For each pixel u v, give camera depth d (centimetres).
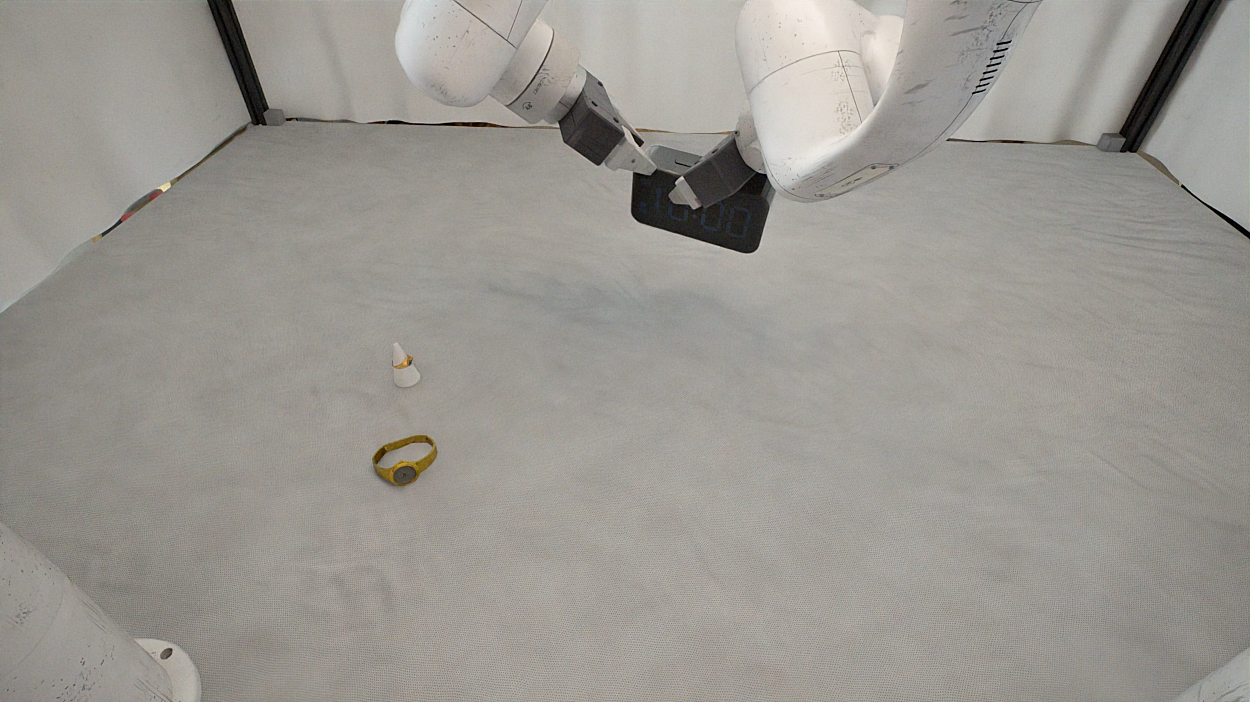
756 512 59.1
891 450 64.6
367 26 122.3
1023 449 64.6
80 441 66.3
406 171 115.2
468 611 52.0
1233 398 69.9
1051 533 57.1
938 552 55.8
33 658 34.7
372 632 50.7
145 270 90.9
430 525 58.2
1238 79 100.1
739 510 59.2
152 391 71.9
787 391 71.2
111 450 65.3
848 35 39.9
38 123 88.2
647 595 52.9
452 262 92.0
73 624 37.2
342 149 122.9
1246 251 92.8
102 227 99.1
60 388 72.4
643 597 52.8
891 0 110.8
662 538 57.0
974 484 61.3
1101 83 116.8
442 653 49.4
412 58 41.9
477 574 54.5
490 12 41.2
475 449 65.1
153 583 54.0
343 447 65.4
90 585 53.9
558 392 71.4
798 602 52.3
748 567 54.8
